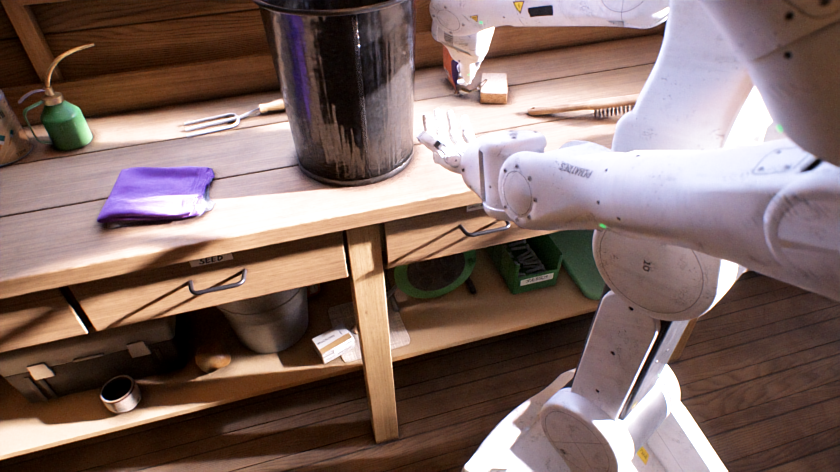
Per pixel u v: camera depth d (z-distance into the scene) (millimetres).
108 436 1625
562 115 1236
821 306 1925
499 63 1464
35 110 1256
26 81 1262
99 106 1289
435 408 1664
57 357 1311
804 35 271
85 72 1284
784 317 1892
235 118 1254
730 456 1521
